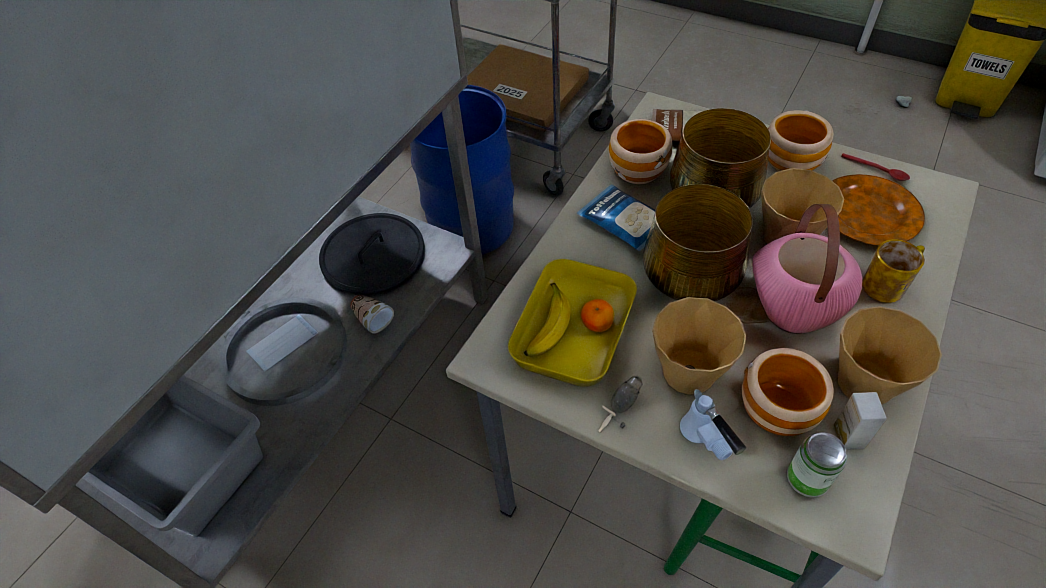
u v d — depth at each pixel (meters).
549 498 1.897
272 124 1.187
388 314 1.962
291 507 1.920
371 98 1.394
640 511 1.861
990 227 2.416
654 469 1.154
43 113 0.852
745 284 1.380
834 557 1.060
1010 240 2.375
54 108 0.861
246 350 1.932
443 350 2.218
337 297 2.033
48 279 0.935
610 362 1.237
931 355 1.134
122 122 0.947
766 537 1.801
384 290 2.040
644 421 1.206
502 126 2.118
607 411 1.221
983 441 1.932
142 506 1.518
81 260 0.967
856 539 1.063
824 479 1.041
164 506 1.656
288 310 2.012
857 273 1.210
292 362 1.898
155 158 1.011
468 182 1.923
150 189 1.023
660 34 3.265
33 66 0.823
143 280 1.070
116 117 0.936
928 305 1.325
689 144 1.533
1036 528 1.779
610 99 2.718
